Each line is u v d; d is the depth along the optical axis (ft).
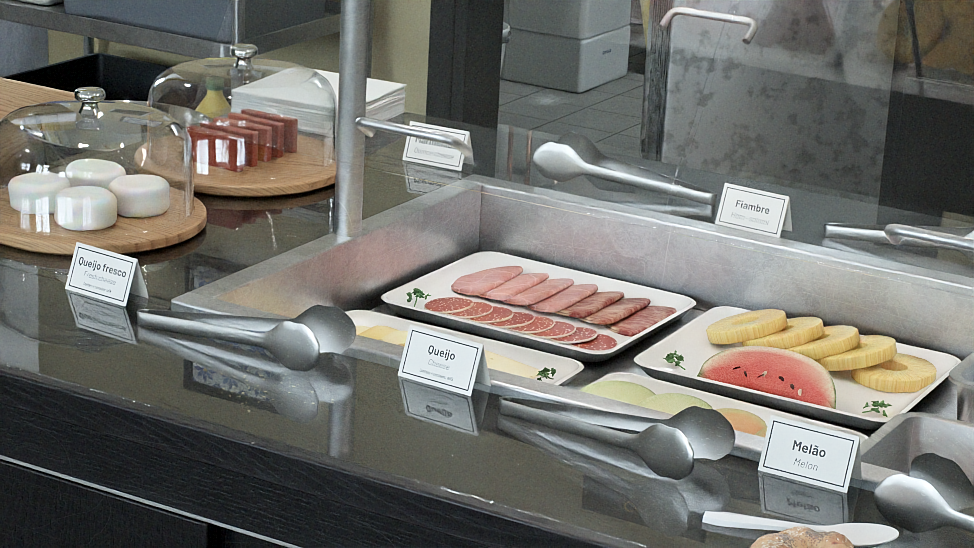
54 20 16.135
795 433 6.324
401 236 8.404
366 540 6.396
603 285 8.595
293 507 6.498
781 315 8.045
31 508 7.117
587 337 8.046
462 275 8.666
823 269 8.218
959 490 6.106
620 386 7.422
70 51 18.522
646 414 6.690
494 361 7.782
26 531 7.152
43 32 18.607
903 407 7.593
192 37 15.890
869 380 7.776
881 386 7.754
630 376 7.668
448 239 8.706
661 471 6.262
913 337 8.108
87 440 6.831
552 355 7.803
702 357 7.987
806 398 7.595
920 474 6.178
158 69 17.573
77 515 7.027
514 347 7.866
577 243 8.700
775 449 6.346
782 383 7.656
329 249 8.006
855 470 6.322
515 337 8.000
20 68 19.429
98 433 6.802
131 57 18.225
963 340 8.017
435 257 8.648
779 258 8.294
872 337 8.003
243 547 6.816
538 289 8.471
